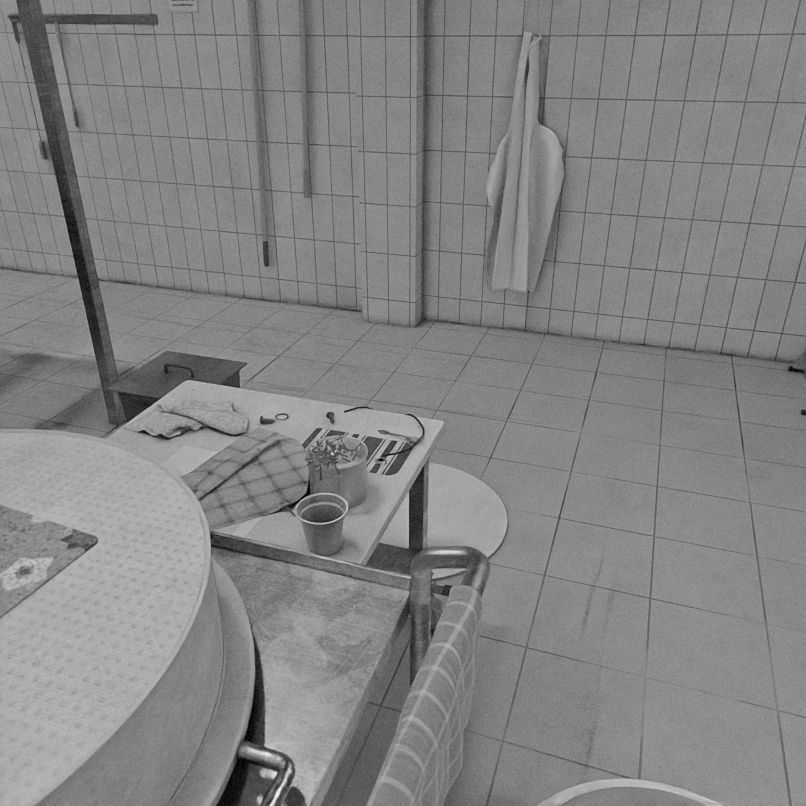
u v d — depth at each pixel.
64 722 0.529
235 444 1.672
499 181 3.492
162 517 0.743
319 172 3.891
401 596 0.874
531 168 3.501
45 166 4.450
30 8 2.331
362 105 3.531
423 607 0.864
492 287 3.689
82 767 0.498
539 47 3.240
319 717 0.725
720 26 3.041
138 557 0.688
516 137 3.396
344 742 0.716
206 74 3.858
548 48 3.280
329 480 1.414
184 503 0.764
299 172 3.928
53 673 0.568
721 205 3.331
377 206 3.731
